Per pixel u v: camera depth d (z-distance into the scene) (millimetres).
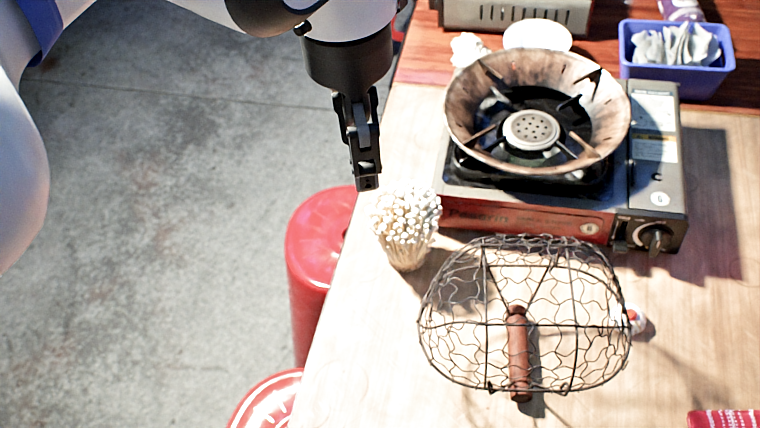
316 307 1486
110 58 2683
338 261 1110
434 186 1072
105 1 2910
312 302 1481
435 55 1420
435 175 1086
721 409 925
